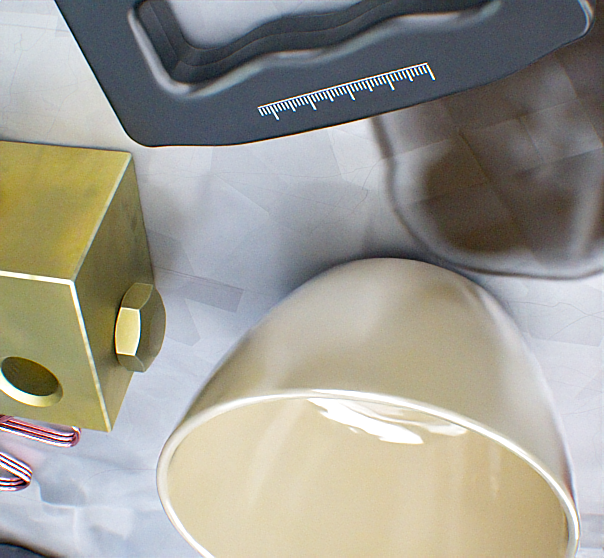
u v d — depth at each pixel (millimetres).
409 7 258
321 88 273
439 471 367
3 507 492
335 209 327
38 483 470
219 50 289
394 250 334
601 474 390
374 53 263
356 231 332
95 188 316
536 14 246
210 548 340
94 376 319
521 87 284
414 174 312
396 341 284
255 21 287
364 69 267
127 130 295
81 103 317
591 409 366
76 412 333
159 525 473
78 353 313
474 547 349
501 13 248
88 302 306
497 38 253
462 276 329
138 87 284
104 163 323
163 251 354
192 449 330
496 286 336
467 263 332
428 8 256
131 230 335
